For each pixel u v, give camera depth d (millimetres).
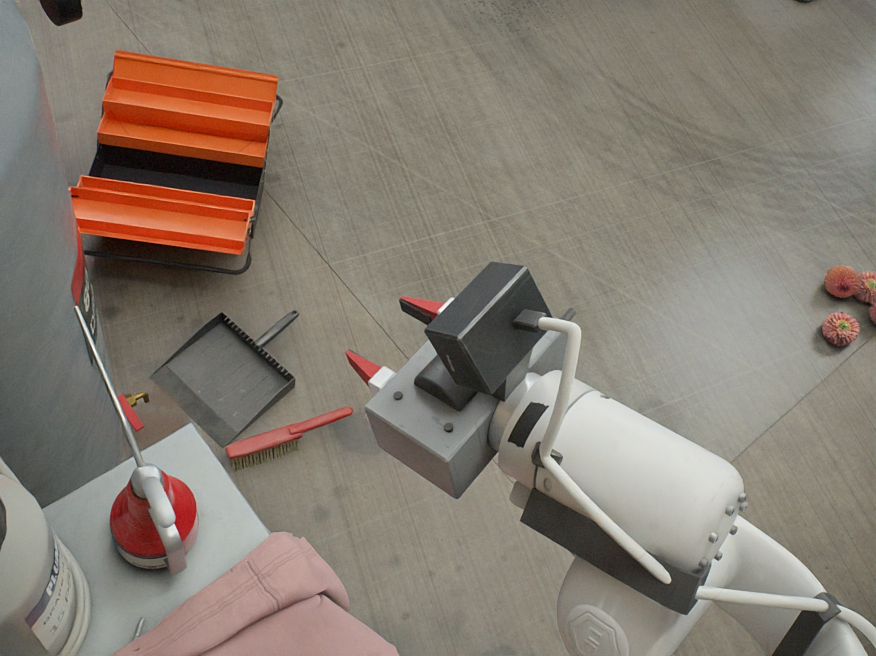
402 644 1805
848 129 2983
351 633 945
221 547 974
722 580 579
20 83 883
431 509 1977
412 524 1951
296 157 2494
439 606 1860
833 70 3156
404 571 1889
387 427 580
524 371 568
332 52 2763
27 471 1164
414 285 2315
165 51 2641
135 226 2053
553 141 2707
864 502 2178
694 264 2523
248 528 991
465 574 1908
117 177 2344
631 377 2268
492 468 2059
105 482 992
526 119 2742
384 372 613
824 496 2168
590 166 2674
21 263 934
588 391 565
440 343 522
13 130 859
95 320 1281
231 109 2364
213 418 2005
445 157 2592
